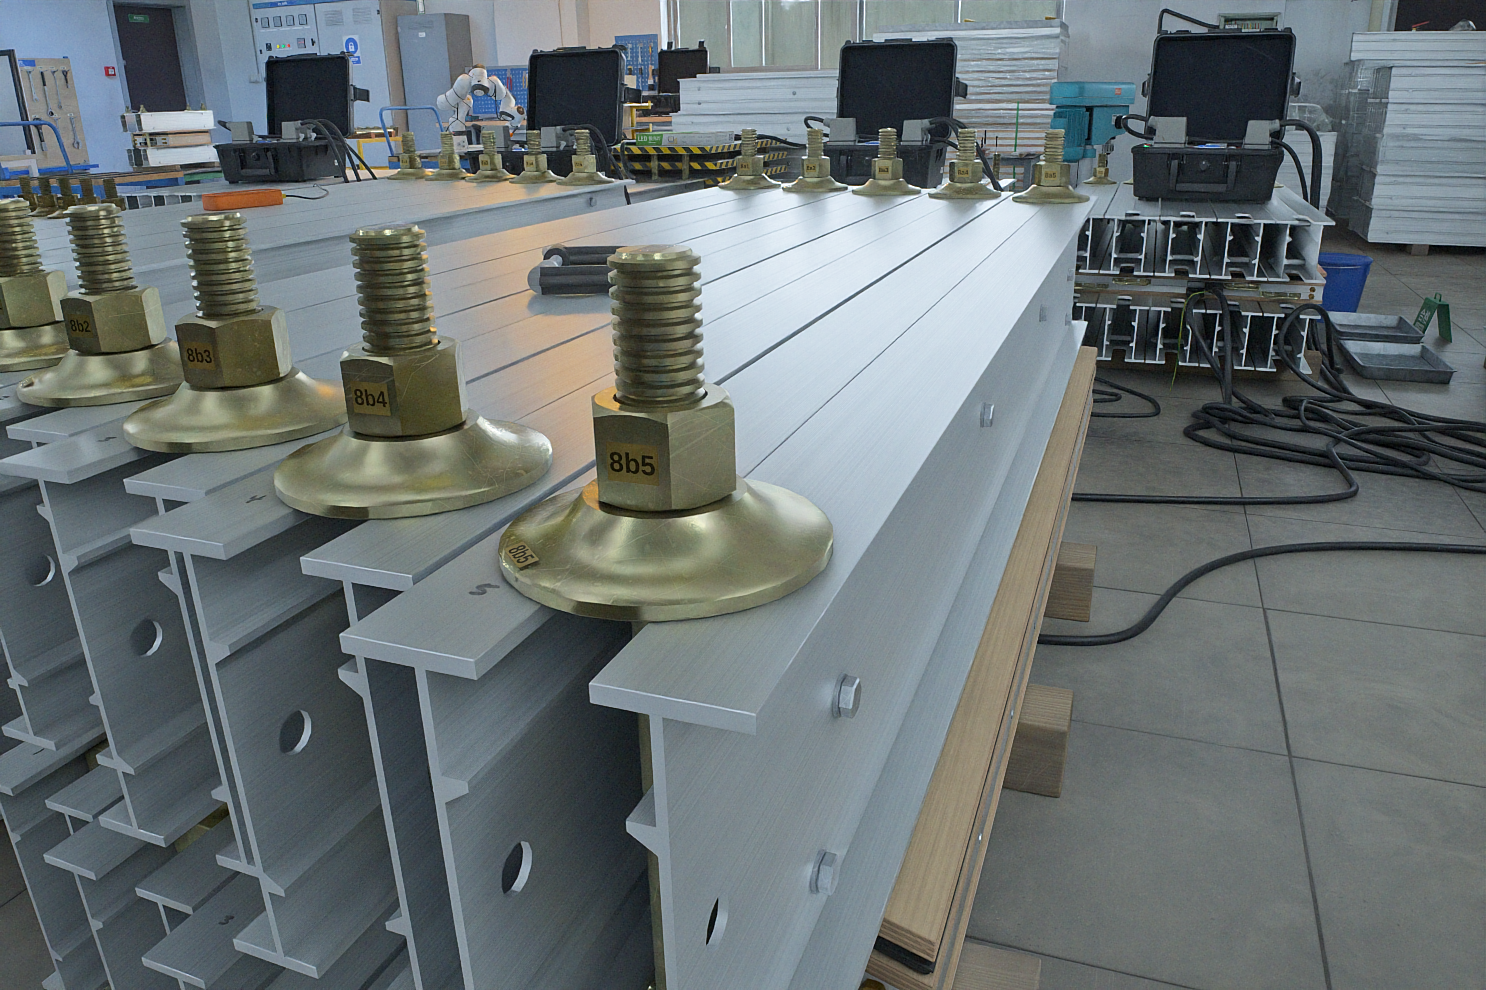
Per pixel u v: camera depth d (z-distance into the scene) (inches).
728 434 16.28
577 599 15.06
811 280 43.01
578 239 57.84
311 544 21.15
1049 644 71.57
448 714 15.03
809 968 21.09
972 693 31.44
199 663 22.36
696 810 14.69
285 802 21.16
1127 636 71.64
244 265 23.83
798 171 245.10
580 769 19.11
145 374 27.78
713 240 56.13
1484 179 234.87
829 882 21.39
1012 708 36.23
